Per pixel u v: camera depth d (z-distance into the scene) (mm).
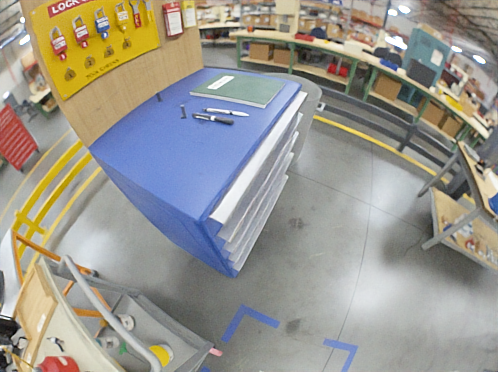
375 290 957
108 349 539
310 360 736
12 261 257
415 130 1475
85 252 1078
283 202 1385
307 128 1277
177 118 477
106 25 257
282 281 1048
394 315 822
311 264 1106
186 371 346
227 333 857
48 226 1165
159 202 350
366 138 1901
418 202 1364
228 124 450
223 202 345
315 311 924
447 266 939
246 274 1078
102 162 415
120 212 1315
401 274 993
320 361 724
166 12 392
